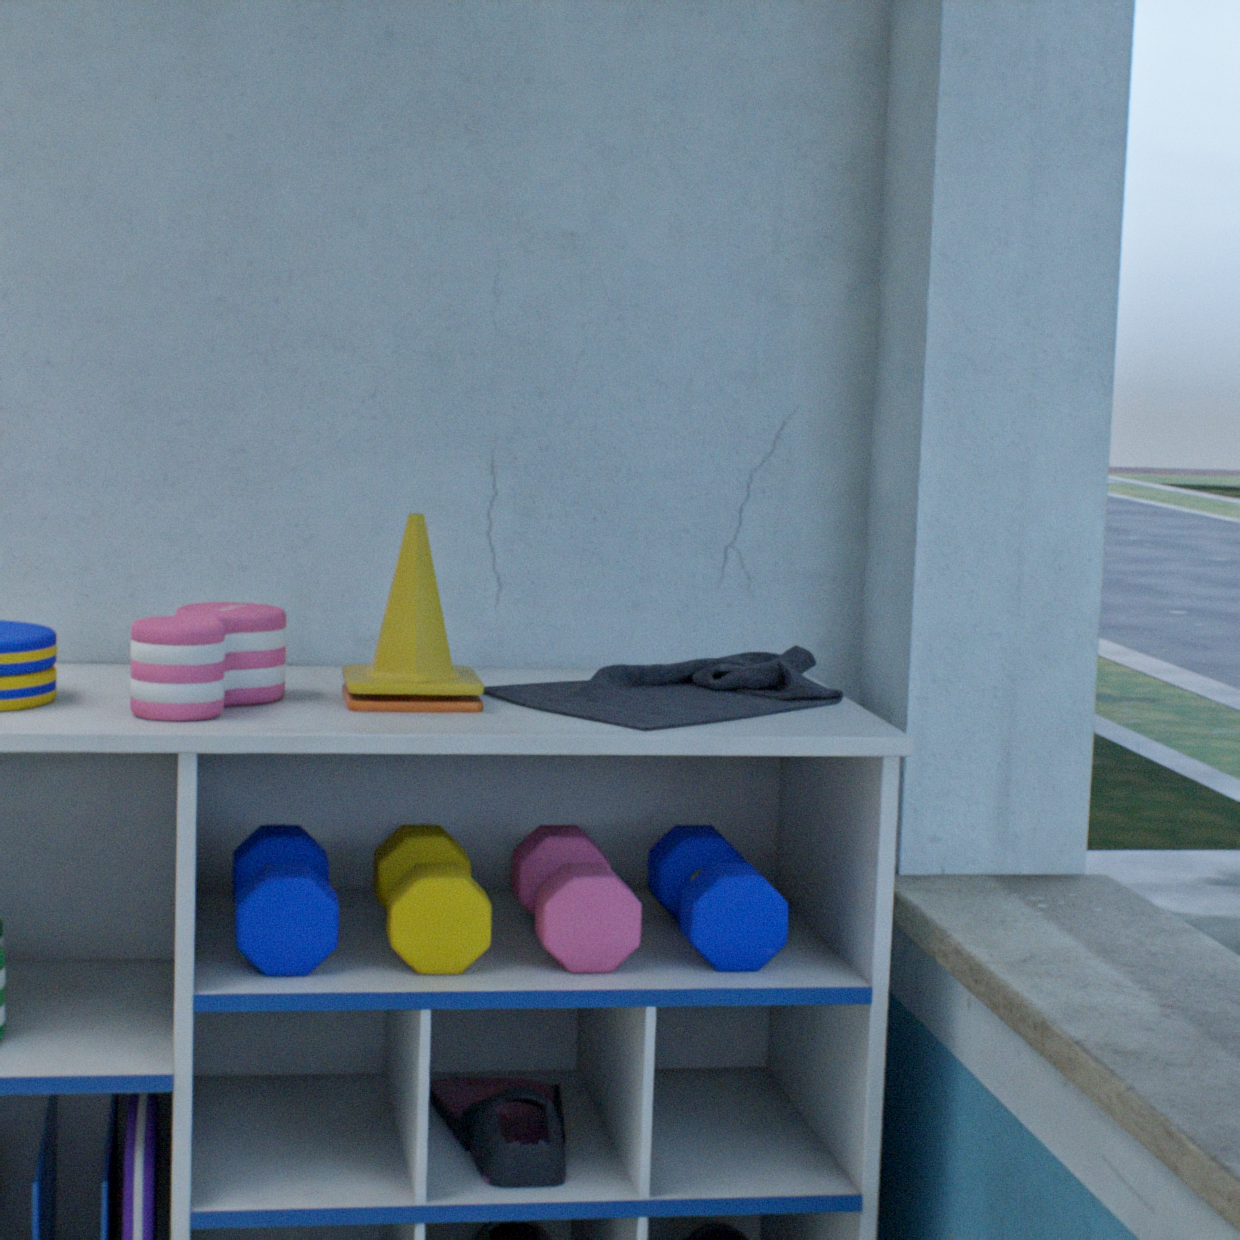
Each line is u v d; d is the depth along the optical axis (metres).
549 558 2.882
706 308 2.876
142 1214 2.527
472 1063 2.925
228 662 2.520
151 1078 2.418
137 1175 2.524
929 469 2.735
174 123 2.752
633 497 2.889
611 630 2.904
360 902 2.813
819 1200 2.548
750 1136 2.726
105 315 2.766
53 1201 2.795
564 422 2.865
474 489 2.858
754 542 2.920
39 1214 2.533
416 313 2.822
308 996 2.433
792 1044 2.861
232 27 2.750
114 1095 2.790
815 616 2.943
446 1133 2.700
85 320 2.763
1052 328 2.739
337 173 2.788
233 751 2.384
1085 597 2.783
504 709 2.581
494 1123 2.589
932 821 2.786
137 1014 2.620
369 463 2.834
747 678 2.716
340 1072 2.900
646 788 2.918
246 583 2.828
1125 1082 2.037
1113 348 2.753
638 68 2.829
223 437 2.803
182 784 2.390
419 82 2.791
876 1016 2.535
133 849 2.828
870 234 2.897
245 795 2.841
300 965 2.486
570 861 2.720
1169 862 8.817
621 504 2.888
